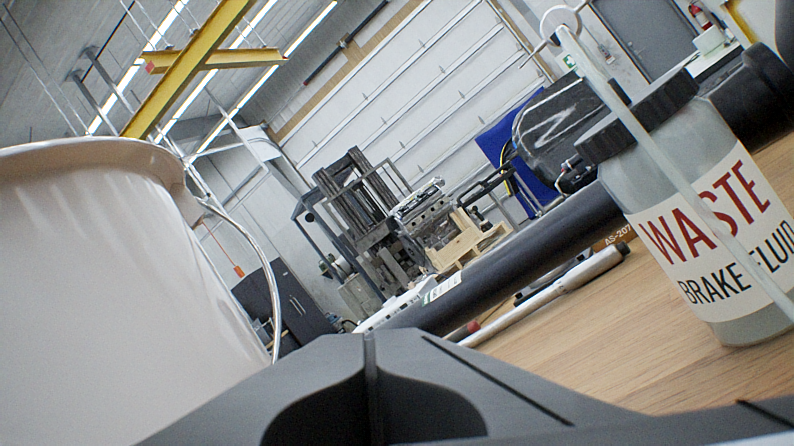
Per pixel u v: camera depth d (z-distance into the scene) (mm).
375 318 2484
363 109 9473
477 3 8265
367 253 6626
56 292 163
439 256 5107
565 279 821
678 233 302
